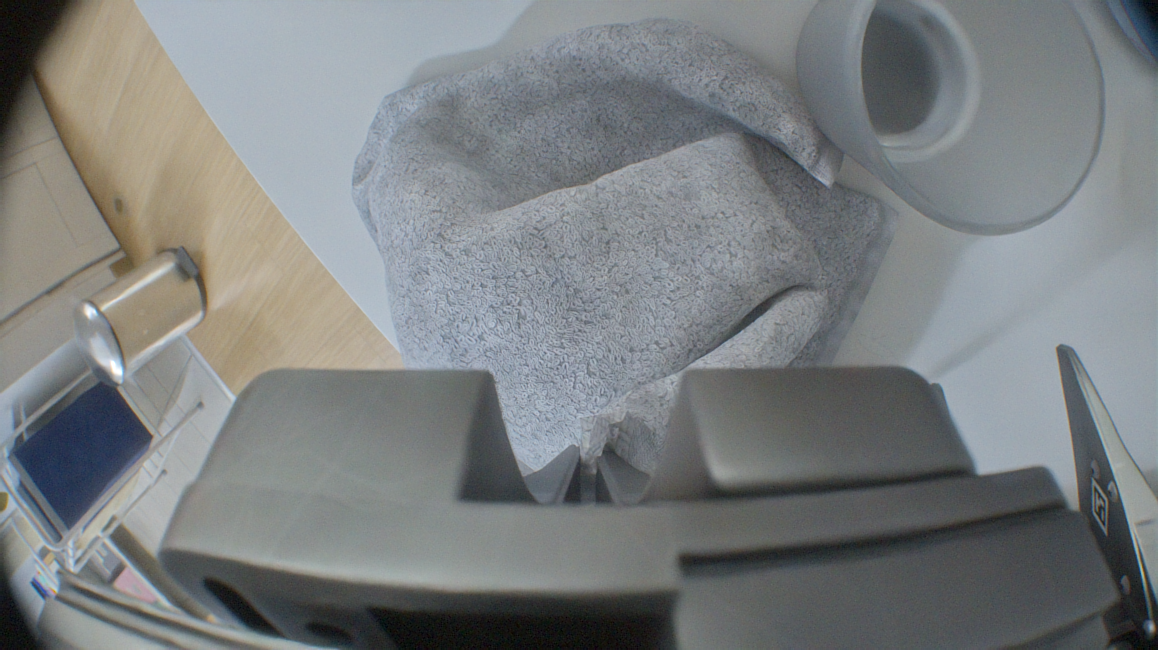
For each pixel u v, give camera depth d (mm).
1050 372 222
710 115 189
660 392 140
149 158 1121
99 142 1127
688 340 151
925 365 237
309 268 1183
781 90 171
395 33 209
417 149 167
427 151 167
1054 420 233
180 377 1510
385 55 215
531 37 203
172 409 1616
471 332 148
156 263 1164
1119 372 211
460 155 179
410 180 154
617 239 146
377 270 270
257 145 247
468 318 146
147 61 976
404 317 152
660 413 140
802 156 168
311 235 268
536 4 195
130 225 1249
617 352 149
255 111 238
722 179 154
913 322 229
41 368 970
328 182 251
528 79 181
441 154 169
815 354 241
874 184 204
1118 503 102
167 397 1590
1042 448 243
